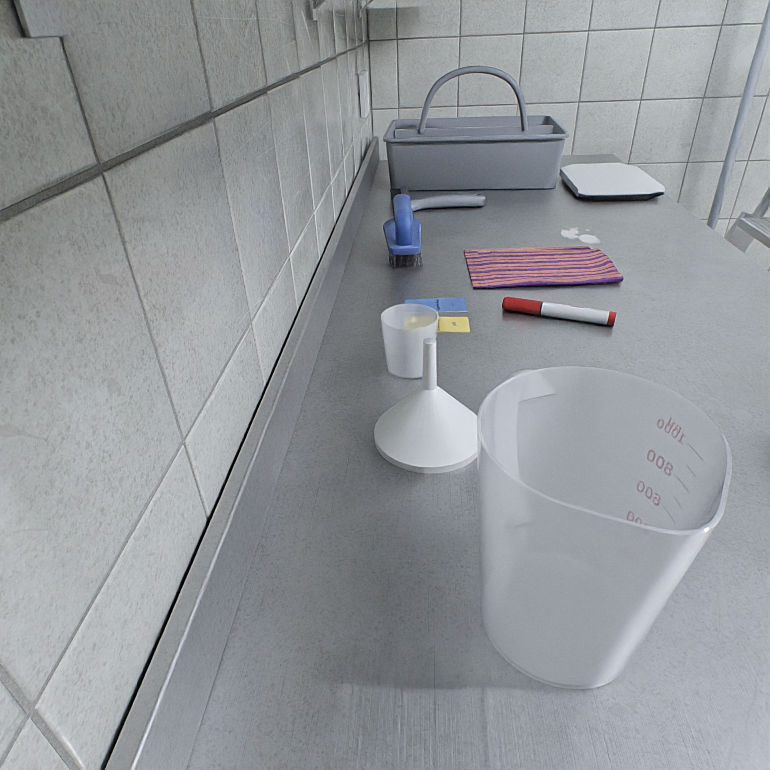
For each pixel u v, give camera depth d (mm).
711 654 330
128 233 265
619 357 612
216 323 377
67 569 220
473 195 1088
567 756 288
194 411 341
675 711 304
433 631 349
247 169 441
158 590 296
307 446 505
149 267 285
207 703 318
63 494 218
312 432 522
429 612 361
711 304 709
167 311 305
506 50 1368
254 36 458
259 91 477
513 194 1166
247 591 379
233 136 409
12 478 191
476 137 1132
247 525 386
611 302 725
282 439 481
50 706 210
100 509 242
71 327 222
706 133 1441
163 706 263
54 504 212
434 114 1457
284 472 477
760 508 423
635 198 1087
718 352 612
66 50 221
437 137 1140
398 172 1194
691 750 288
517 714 306
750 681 316
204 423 357
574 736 296
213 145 370
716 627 344
